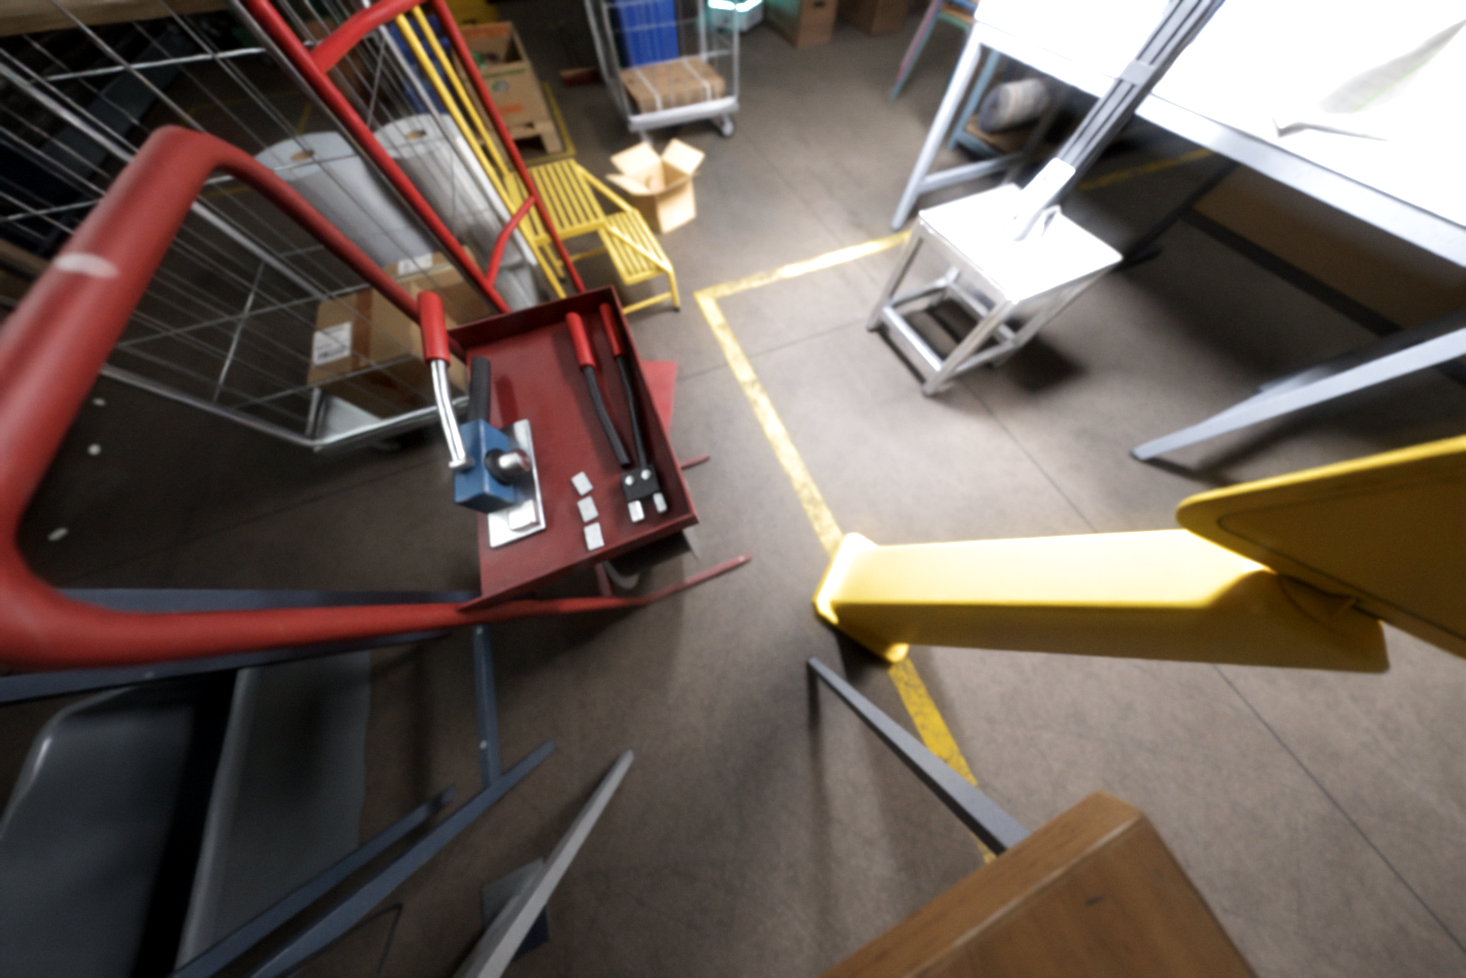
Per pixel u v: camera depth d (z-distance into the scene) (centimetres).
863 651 90.6
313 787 70.5
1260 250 120.5
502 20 328.8
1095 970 16.2
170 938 64.7
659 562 70.5
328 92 37.5
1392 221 63.9
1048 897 17.3
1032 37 99.0
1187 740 81.6
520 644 92.2
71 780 62.0
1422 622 19.6
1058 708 84.7
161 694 69.5
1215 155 202.2
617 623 94.2
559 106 241.6
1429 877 71.3
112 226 17.4
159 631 14.1
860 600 75.7
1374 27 88.9
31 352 13.7
